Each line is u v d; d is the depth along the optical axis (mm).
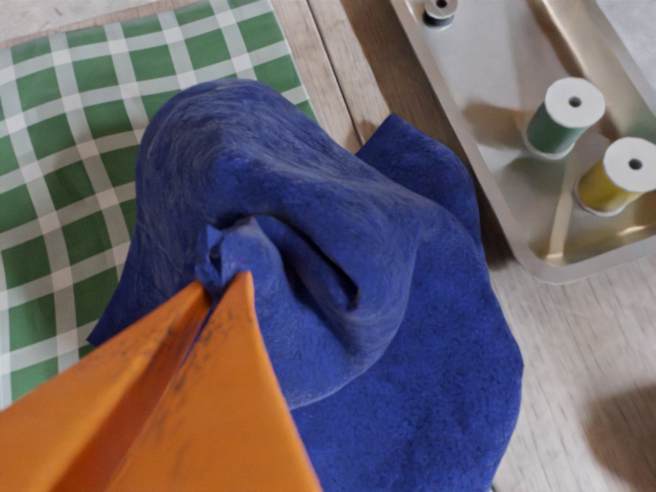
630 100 279
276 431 68
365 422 237
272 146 206
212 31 323
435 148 265
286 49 317
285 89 308
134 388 93
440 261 228
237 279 147
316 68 314
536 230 272
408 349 233
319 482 233
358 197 179
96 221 287
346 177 220
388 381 238
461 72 304
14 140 305
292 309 186
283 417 72
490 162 285
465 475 219
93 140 303
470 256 231
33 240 285
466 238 230
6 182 297
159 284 247
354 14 325
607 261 247
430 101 303
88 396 85
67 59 321
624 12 1210
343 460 234
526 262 249
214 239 152
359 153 286
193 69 315
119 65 318
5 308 274
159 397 104
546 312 263
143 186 233
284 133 222
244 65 315
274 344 190
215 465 63
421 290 228
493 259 272
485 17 315
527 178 282
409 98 305
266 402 76
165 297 245
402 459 230
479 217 280
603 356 255
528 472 241
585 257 252
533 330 260
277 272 176
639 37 1187
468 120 294
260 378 84
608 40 285
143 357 100
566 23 304
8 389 261
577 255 261
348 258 165
